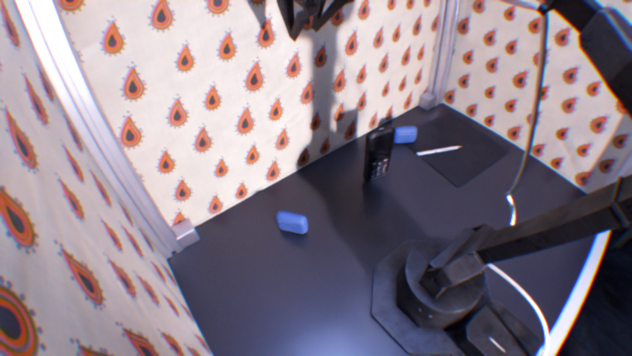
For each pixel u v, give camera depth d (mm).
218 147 524
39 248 126
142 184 451
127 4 303
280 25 457
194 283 503
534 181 610
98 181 327
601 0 354
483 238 315
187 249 555
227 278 509
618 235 1220
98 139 351
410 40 668
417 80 780
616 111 429
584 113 501
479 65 690
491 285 454
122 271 254
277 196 638
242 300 478
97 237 233
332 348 414
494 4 565
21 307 86
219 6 381
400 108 805
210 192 570
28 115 176
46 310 104
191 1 353
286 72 520
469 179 629
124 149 413
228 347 421
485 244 300
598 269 1113
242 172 593
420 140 733
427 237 539
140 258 350
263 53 471
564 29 456
